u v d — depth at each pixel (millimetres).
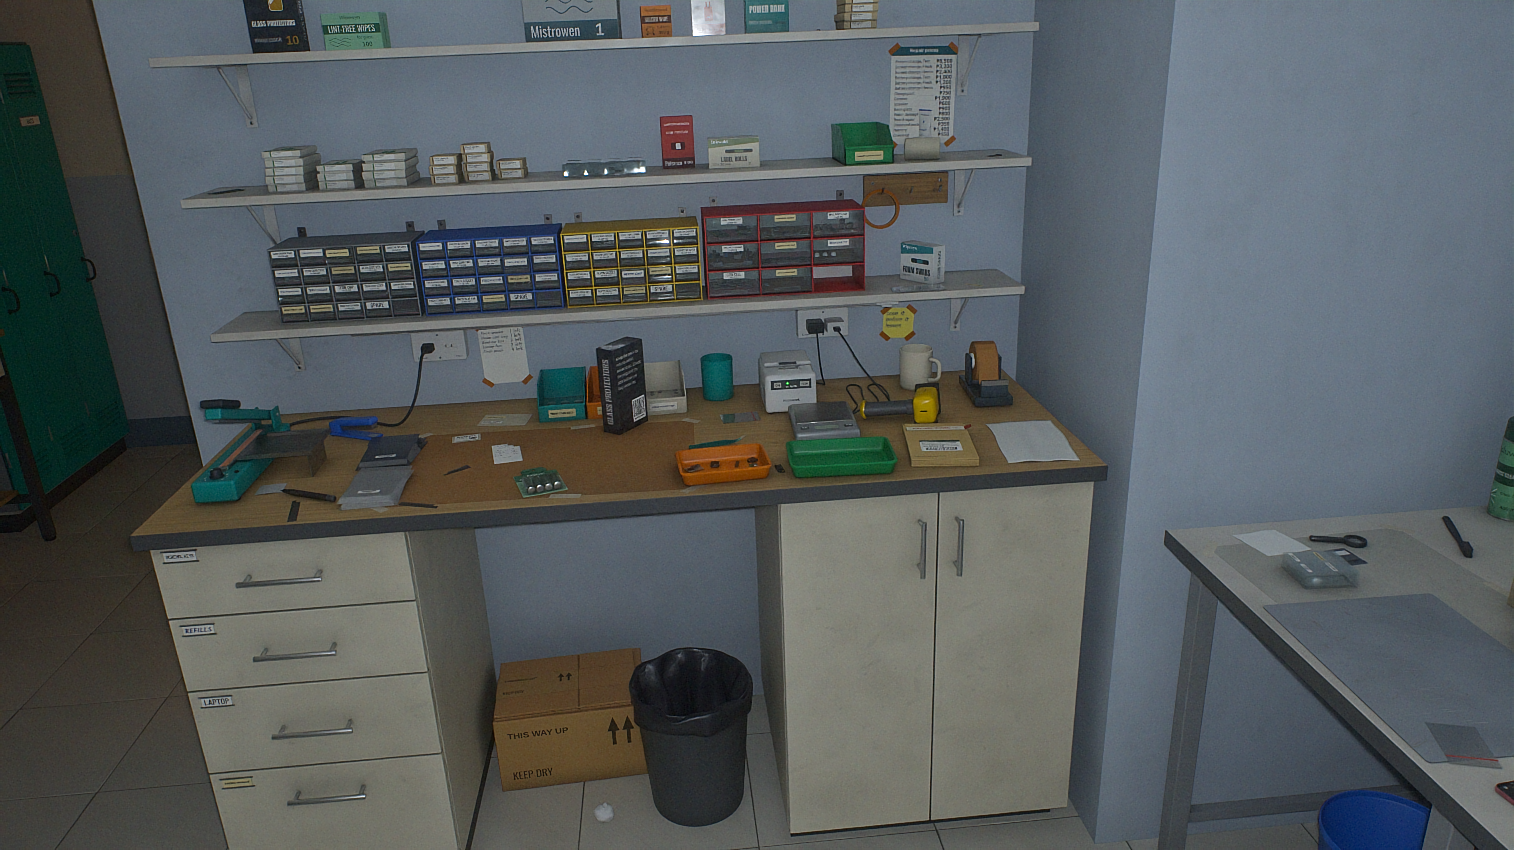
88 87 4363
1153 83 1784
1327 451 2001
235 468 2011
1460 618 1649
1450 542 1891
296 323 2245
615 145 2324
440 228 2347
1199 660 2020
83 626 3348
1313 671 1540
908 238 2457
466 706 2352
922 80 2336
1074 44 2104
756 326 2497
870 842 2315
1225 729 2209
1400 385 1967
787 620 2067
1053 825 2342
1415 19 1736
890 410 2234
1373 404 1976
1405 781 2304
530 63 2250
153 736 2784
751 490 1935
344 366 2439
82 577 3670
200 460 4710
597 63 2263
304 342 2412
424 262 2226
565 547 2650
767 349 2519
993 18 2305
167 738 2773
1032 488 2016
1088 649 2245
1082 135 2095
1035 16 2304
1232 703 2187
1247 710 2197
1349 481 2029
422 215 2338
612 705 2493
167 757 2697
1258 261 1857
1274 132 1780
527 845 2347
